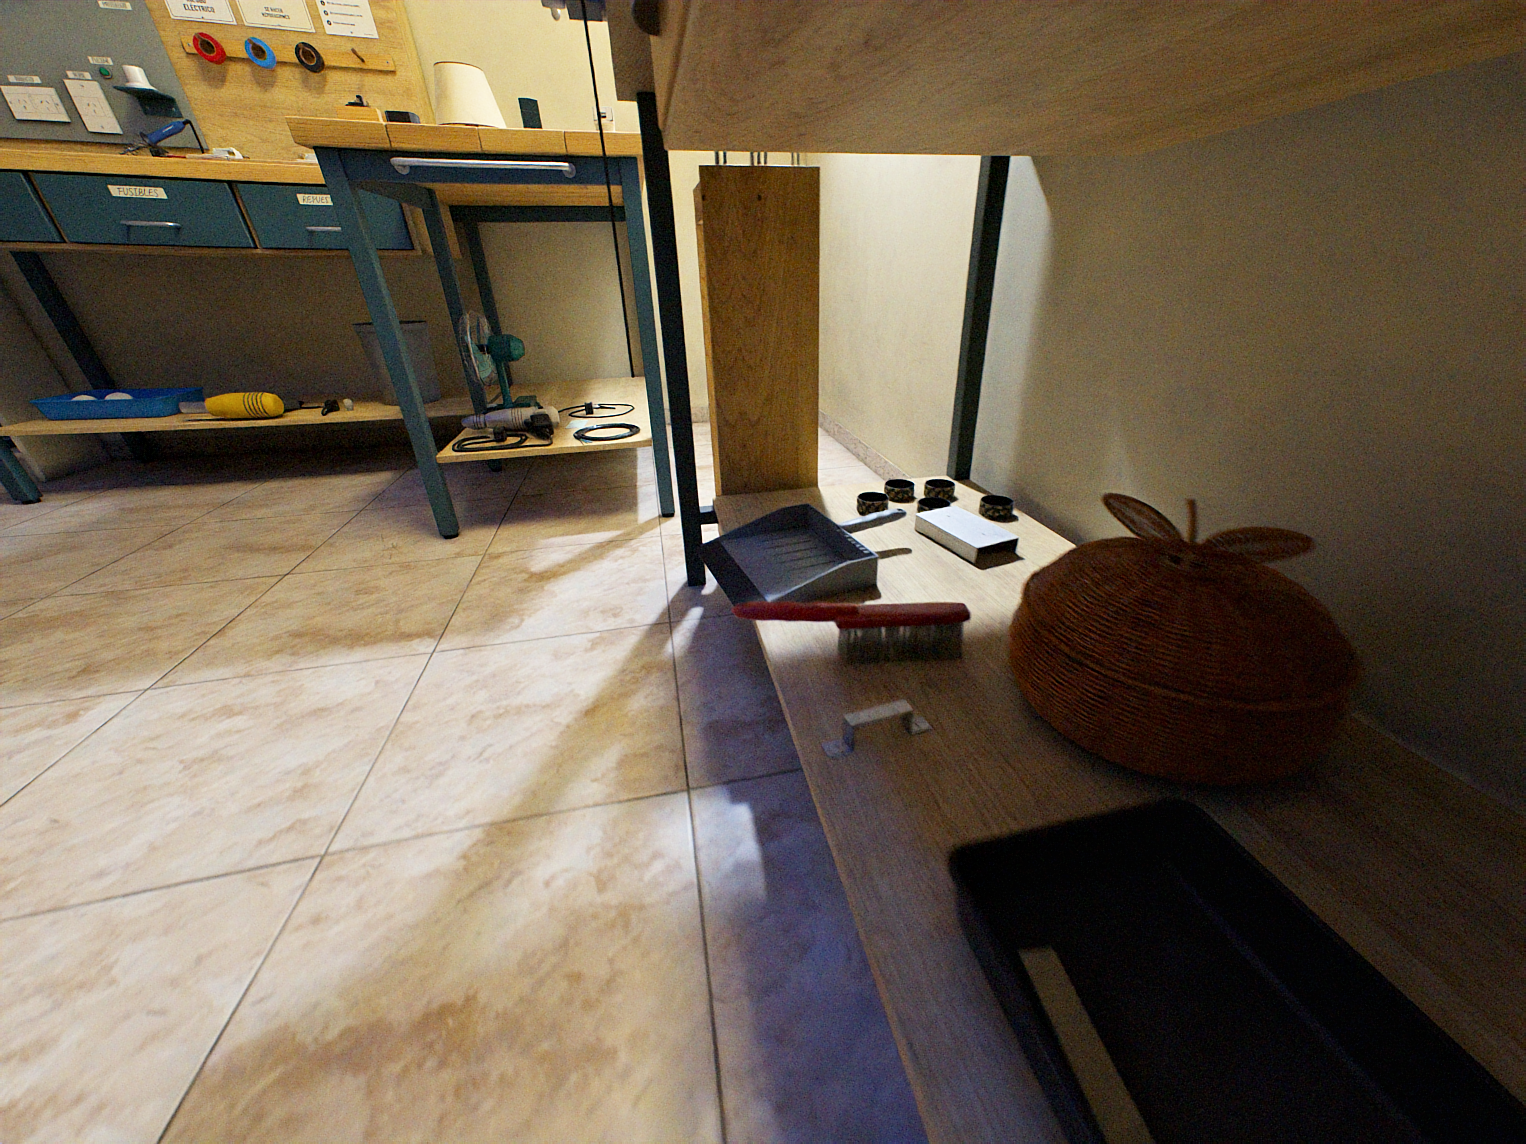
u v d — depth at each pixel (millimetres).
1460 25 360
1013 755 573
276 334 2188
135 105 1763
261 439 2323
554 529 1589
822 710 639
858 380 2024
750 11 292
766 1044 522
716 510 1183
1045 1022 367
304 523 1664
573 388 2270
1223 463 749
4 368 1955
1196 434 782
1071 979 388
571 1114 483
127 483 2009
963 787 539
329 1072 516
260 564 1429
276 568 1407
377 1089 504
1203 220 740
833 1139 466
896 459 1786
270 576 1370
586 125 2106
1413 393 562
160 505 1812
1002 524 1083
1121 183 855
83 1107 505
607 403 1993
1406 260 559
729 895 648
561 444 1529
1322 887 448
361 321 2223
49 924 646
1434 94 533
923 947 412
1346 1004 352
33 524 1682
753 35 321
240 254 1758
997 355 1206
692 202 2278
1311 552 661
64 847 731
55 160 1507
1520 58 483
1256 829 493
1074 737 560
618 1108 486
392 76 1843
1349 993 351
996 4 293
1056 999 375
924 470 1606
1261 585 528
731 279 1088
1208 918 423
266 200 1613
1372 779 539
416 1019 548
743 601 846
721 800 766
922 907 438
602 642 1100
